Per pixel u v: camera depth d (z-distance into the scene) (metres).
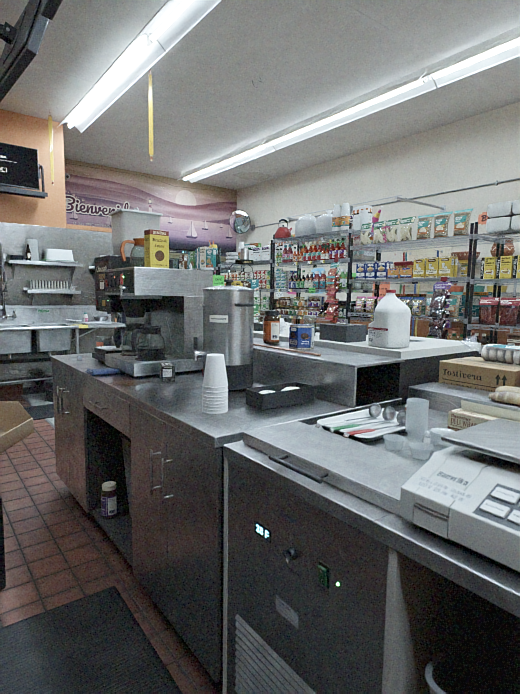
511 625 1.035
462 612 1.004
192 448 1.450
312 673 1.037
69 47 3.960
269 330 2.283
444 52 3.954
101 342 2.853
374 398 1.838
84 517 2.671
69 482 2.749
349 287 4.400
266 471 1.122
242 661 1.265
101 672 1.578
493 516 0.726
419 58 4.057
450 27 3.588
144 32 3.600
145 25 3.616
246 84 4.599
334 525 0.952
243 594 1.251
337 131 5.878
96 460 2.479
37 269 5.730
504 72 4.293
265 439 1.224
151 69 4.322
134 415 1.835
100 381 2.128
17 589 2.023
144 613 1.883
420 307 3.840
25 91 4.847
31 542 2.400
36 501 2.866
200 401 1.744
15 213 5.522
